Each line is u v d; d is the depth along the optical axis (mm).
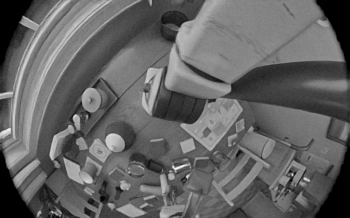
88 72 426
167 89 125
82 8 152
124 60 398
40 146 267
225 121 530
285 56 416
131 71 412
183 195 1491
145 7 335
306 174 533
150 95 138
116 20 292
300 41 232
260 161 545
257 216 1505
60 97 323
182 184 545
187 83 86
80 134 368
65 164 374
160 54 425
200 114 141
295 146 389
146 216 1445
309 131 452
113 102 385
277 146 997
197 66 71
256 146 1031
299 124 575
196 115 141
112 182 459
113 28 322
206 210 1751
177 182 536
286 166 691
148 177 495
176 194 552
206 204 1687
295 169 614
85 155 410
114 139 342
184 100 131
